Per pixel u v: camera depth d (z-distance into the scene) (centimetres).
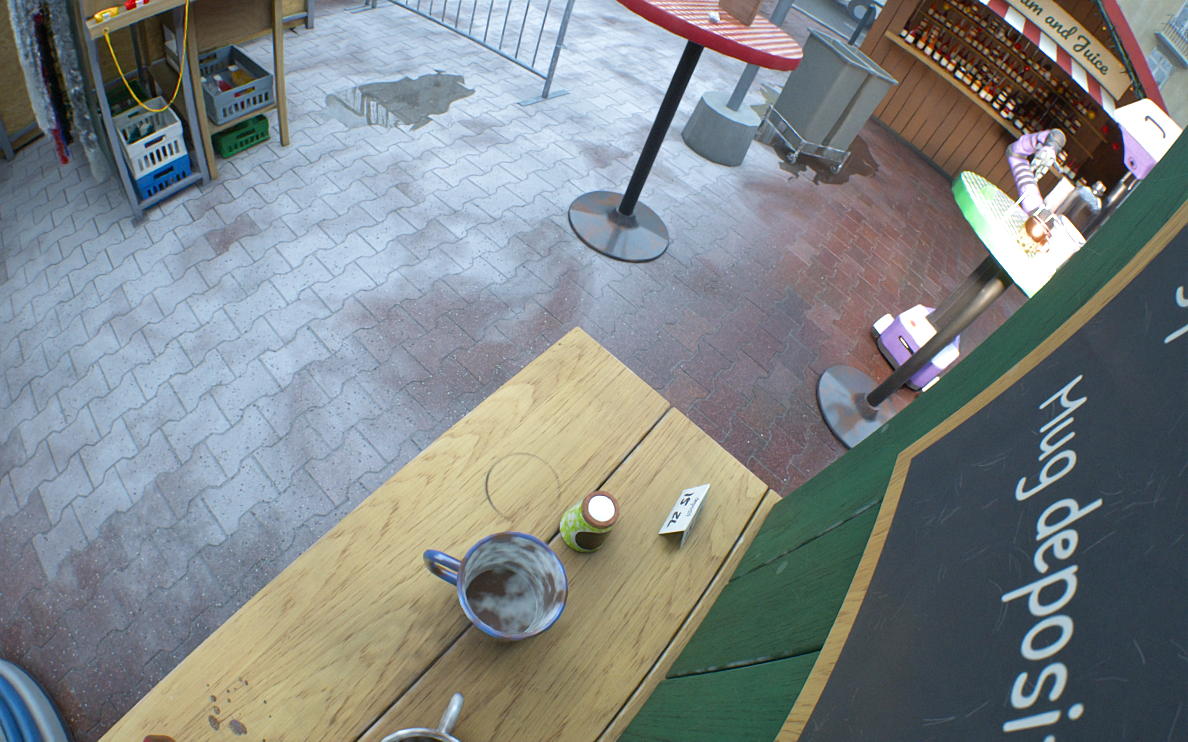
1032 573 12.8
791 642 27.7
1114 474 11.4
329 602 38.1
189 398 130.1
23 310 117.4
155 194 156.8
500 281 191.7
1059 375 18.0
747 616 37.2
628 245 220.5
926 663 14.7
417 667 37.6
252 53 244.0
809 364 217.3
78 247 139.8
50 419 106.2
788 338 222.5
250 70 183.1
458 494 47.3
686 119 320.1
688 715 31.1
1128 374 13.0
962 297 207.9
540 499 49.5
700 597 49.2
